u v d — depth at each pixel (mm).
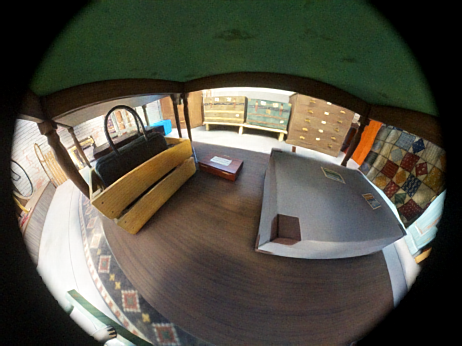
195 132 1866
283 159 289
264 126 1582
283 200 159
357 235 70
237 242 214
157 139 306
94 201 89
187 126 743
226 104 1531
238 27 101
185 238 213
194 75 435
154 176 241
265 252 174
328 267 112
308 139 1277
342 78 158
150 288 89
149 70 242
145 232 202
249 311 76
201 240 214
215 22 85
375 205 95
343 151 1461
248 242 213
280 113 1302
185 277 132
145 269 121
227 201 328
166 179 288
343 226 94
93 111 244
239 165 432
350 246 74
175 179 330
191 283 123
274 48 163
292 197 164
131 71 189
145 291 78
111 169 168
